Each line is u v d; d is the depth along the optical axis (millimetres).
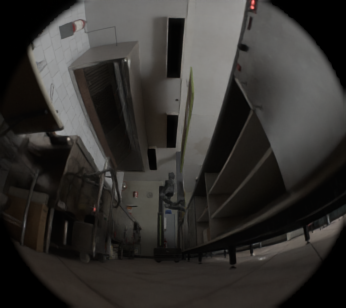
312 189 293
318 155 236
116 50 1919
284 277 263
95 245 897
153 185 6335
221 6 1700
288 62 290
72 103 2033
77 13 1358
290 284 192
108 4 1516
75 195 1058
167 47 2286
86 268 584
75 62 1766
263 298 177
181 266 1372
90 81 2170
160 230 2503
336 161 204
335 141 185
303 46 213
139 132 3080
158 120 3821
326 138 210
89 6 1453
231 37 2209
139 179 6303
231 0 1561
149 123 3893
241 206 1005
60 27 1142
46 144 1039
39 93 691
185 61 2696
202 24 2049
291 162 333
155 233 5276
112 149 3649
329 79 171
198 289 365
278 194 879
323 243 472
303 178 285
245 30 474
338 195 203
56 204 797
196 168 5921
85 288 256
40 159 956
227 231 901
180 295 308
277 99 376
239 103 837
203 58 2640
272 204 510
